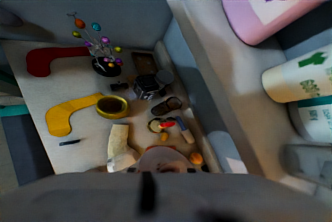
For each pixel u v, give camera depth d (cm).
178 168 14.0
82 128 41.1
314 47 20.0
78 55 45.8
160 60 62.1
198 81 47.5
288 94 13.1
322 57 10.1
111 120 46.1
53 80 40.6
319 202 5.2
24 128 72.7
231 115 11.1
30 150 71.6
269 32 13.4
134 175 9.5
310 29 19.6
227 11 14.2
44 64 40.1
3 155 85.2
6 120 70.0
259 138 11.4
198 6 12.1
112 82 49.8
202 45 11.0
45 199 6.0
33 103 36.8
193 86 51.4
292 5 10.3
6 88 64.4
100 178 8.6
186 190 5.4
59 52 43.0
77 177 8.7
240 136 11.2
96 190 6.9
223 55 12.1
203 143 56.8
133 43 55.0
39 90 38.2
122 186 7.4
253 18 12.4
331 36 18.2
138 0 36.5
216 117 46.5
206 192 7.3
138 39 53.3
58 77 41.5
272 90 13.8
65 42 44.9
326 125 13.3
